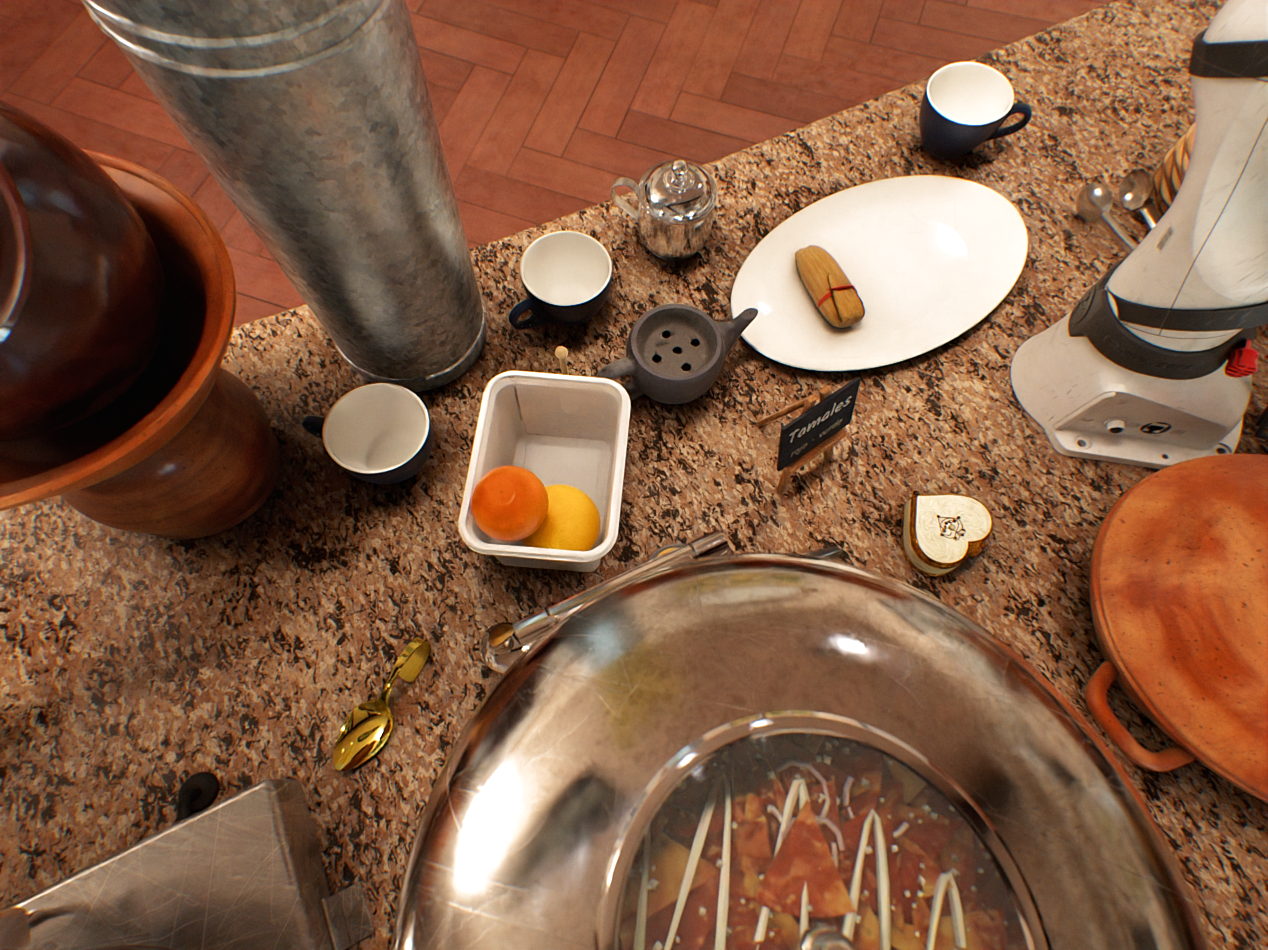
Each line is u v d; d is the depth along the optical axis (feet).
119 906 1.840
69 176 1.576
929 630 1.400
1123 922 1.188
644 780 1.213
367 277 2.059
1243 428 2.650
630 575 1.554
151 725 2.213
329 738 2.201
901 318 2.797
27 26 7.576
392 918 2.030
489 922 1.178
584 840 1.187
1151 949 1.189
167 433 1.768
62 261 1.531
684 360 2.504
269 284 6.508
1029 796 1.237
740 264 2.911
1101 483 2.561
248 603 2.354
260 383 2.663
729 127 7.334
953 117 3.155
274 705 2.236
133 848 1.887
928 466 2.577
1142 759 1.990
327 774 2.163
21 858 2.086
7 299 1.384
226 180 1.803
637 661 1.336
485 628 2.330
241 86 1.513
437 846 1.281
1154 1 3.479
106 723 2.216
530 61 7.626
